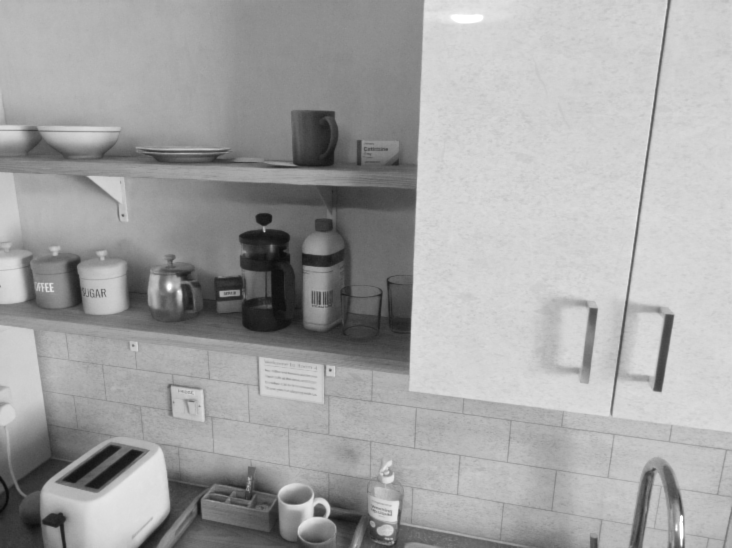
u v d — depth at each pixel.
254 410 1.316
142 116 1.213
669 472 0.887
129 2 1.158
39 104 1.272
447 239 0.805
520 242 0.780
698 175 0.704
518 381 0.829
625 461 1.118
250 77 1.131
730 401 0.760
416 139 1.077
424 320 0.844
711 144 0.692
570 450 1.141
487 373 0.839
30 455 1.451
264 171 0.932
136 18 1.162
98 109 1.236
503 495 1.205
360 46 1.061
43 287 1.180
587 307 0.759
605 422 1.109
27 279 1.239
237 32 1.115
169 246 1.275
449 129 0.767
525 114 0.738
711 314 0.740
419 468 1.241
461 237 0.799
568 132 0.730
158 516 1.233
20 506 1.245
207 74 1.152
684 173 0.708
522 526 1.211
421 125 0.776
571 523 1.180
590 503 1.158
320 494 1.326
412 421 1.217
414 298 0.839
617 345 0.780
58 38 1.219
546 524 1.195
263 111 1.141
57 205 1.326
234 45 1.123
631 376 0.786
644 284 0.752
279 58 1.106
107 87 1.218
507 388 0.836
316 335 1.065
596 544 1.059
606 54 0.698
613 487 1.137
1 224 1.314
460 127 0.763
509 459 1.181
